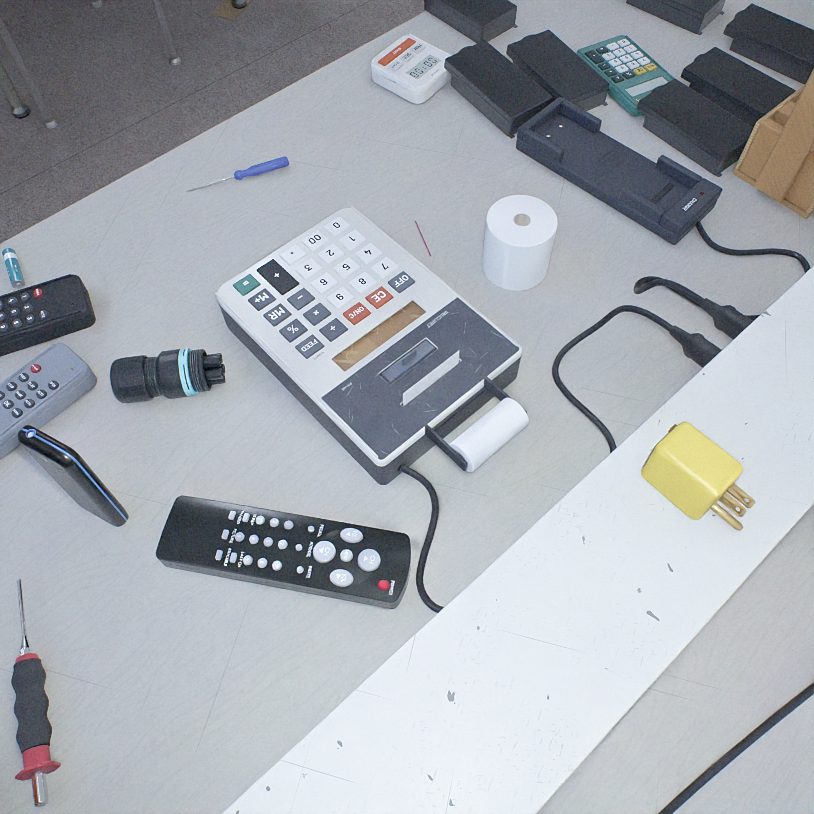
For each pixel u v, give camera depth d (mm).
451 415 562
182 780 466
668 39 847
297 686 494
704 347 546
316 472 574
